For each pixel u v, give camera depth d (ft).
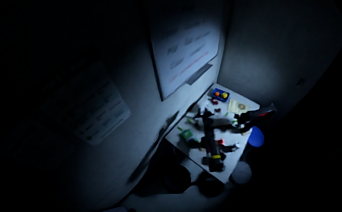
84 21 0.760
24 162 0.716
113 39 1.097
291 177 3.360
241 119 2.662
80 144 1.395
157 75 1.955
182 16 1.590
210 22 2.290
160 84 2.119
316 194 2.170
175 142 3.429
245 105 3.934
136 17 1.130
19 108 0.591
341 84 2.259
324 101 3.634
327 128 3.864
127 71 1.488
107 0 0.785
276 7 1.746
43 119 0.846
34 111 0.736
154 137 3.192
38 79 0.676
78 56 0.899
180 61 2.239
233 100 4.176
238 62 4.006
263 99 4.068
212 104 4.201
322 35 1.144
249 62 3.641
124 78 1.510
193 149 3.209
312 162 3.064
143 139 2.772
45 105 0.818
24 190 0.720
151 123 2.681
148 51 1.572
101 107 1.432
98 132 1.578
